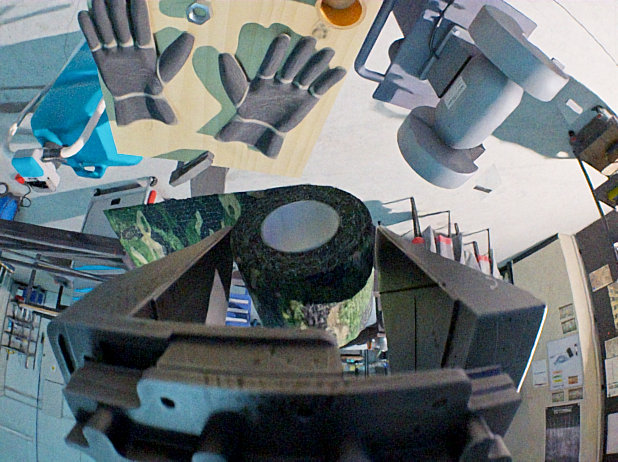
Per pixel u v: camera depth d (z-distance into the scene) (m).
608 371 1.999
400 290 0.100
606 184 1.275
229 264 0.126
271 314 0.125
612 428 1.681
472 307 0.060
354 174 2.135
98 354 0.053
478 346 0.058
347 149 1.914
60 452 4.326
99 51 0.351
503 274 3.684
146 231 0.169
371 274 0.129
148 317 0.064
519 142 1.719
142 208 0.158
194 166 0.591
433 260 0.088
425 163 0.540
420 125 0.558
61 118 0.827
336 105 1.606
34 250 0.852
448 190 2.253
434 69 0.538
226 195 0.152
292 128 0.522
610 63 1.016
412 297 0.090
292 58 0.393
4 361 4.648
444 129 0.510
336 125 1.737
